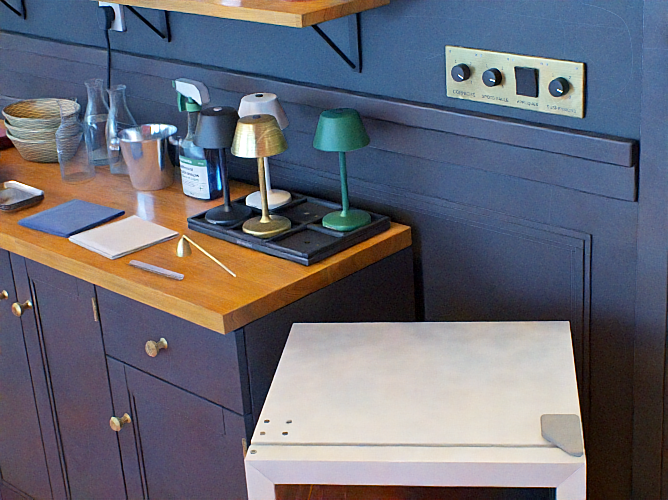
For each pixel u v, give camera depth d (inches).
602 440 90.88
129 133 109.92
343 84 97.96
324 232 93.62
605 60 80.38
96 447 104.00
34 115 122.39
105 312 95.39
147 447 98.02
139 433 98.14
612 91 80.75
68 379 103.64
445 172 93.32
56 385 105.50
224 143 93.65
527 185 88.20
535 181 87.02
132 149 106.27
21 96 132.83
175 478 96.51
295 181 105.77
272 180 107.87
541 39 83.36
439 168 93.62
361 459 67.98
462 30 87.85
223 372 86.70
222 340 85.54
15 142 118.31
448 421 71.17
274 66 102.98
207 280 88.58
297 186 105.79
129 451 99.70
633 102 79.91
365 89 96.44
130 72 116.71
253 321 85.30
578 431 68.42
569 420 69.59
